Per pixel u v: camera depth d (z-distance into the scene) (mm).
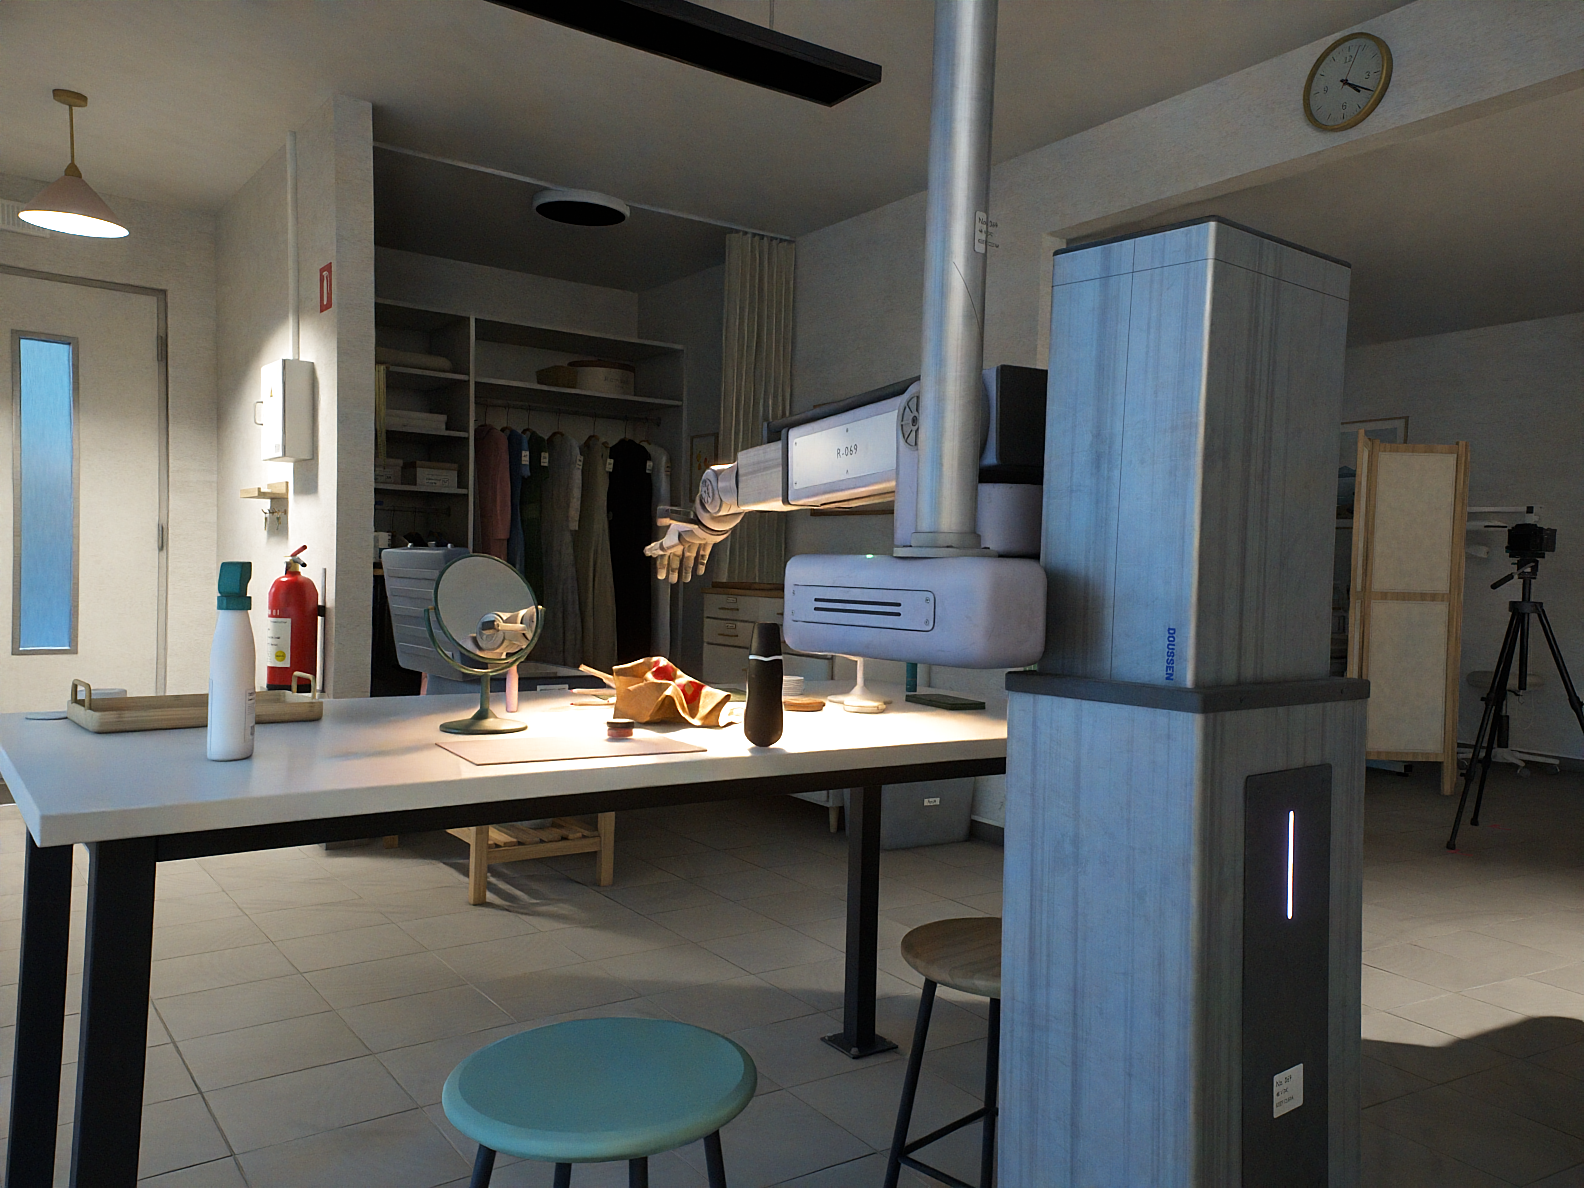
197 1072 2561
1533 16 3237
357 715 1952
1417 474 6211
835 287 5601
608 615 6615
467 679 3711
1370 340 8138
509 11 3630
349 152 4368
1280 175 3897
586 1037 1484
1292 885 1038
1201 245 972
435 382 6177
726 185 5109
